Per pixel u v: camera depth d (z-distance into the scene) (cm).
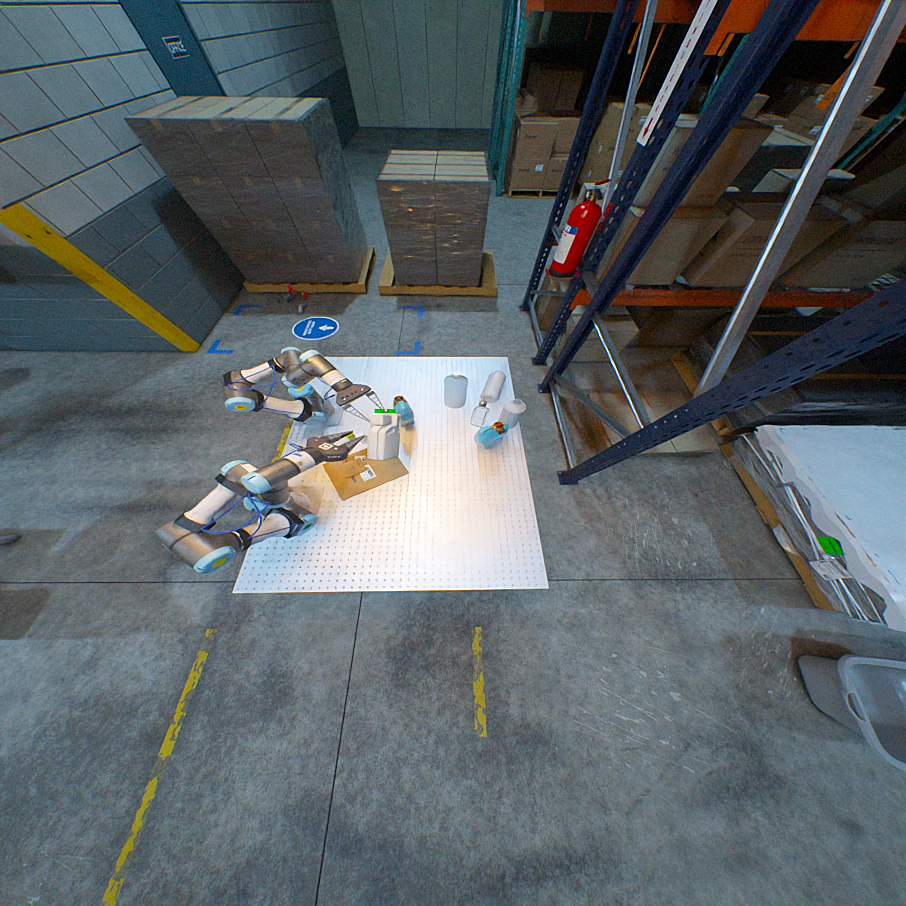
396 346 260.0
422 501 107.3
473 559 96.4
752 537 170.0
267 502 65.5
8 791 112.4
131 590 150.9
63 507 174.8
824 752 121.1
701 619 146.9
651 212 106.4
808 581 153.7
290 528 81.1
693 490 186.1
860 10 65.8
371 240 374.1
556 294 208.8
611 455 131.9
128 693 128.6
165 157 198.0
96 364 242.6
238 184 213.6
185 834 107.2
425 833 108.0
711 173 134.7
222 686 130.3
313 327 273.4
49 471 187.8
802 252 157.4
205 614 145.4
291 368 86.8
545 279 258.5
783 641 142.2
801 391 164.6
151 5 214.3
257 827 108.3
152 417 212.9
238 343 259.5
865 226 145.3
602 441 196.7
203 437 203.8
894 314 48.3
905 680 133.1
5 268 174.6
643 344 260.4
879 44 51.8
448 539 100.9
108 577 154.1
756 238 150.0
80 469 188.9
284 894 100.3
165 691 129.2
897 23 50.4
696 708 128.2
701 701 129.6
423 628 143.3
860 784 116.3
